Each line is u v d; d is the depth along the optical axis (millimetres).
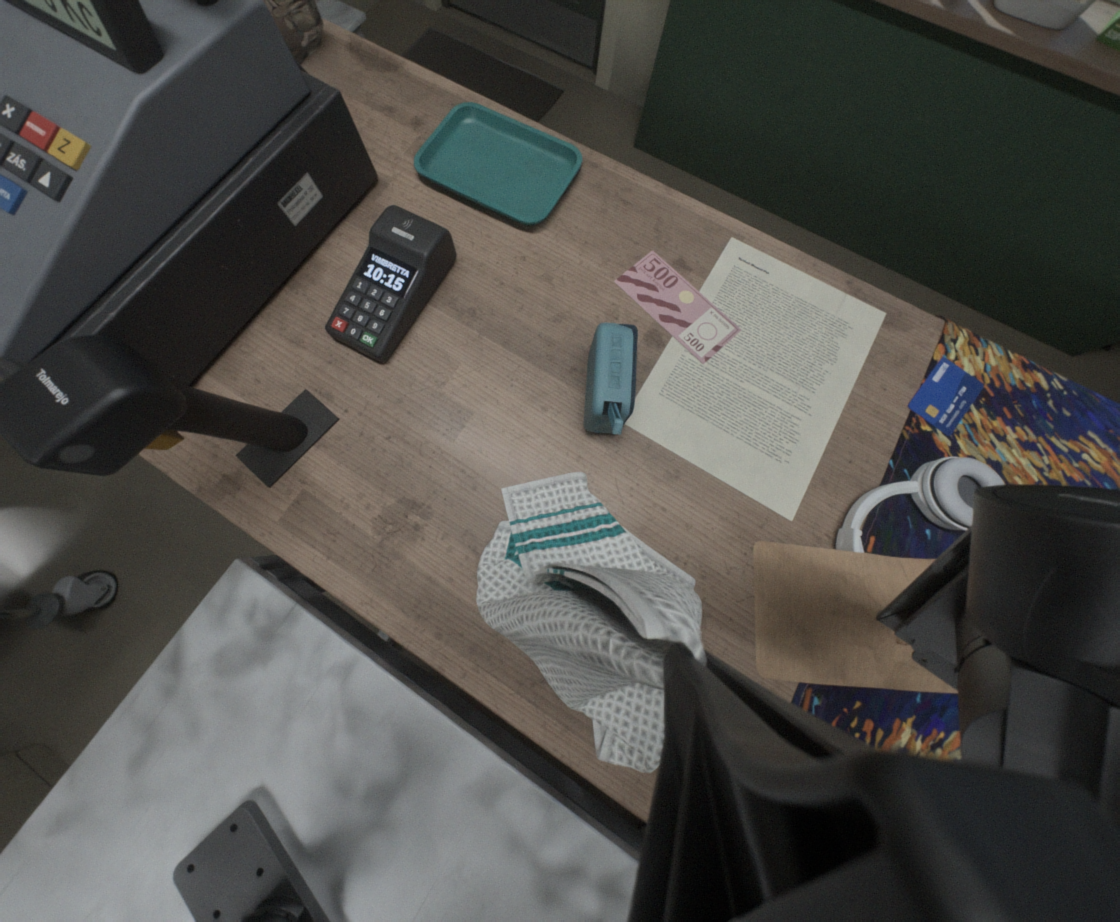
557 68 1798
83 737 1136
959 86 1048
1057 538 114
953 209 1273
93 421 223
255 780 320
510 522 385
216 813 314
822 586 366
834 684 355
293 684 337
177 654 343
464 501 397
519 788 319
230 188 360
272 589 356
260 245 404
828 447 413
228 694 335
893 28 1026
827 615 362
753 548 387
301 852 308
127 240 325
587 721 350
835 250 1559
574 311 452
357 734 328
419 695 338
